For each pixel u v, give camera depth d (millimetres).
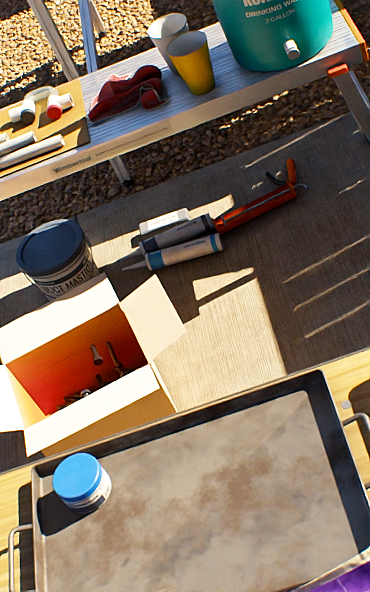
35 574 1075
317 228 2416
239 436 1136
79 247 2441
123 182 2807
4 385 2086
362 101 2144
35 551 1097
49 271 2421
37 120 2248
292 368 2134
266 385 1178
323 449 1083
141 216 2698
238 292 2357
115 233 2686
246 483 1087
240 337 2252
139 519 1104
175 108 2090
